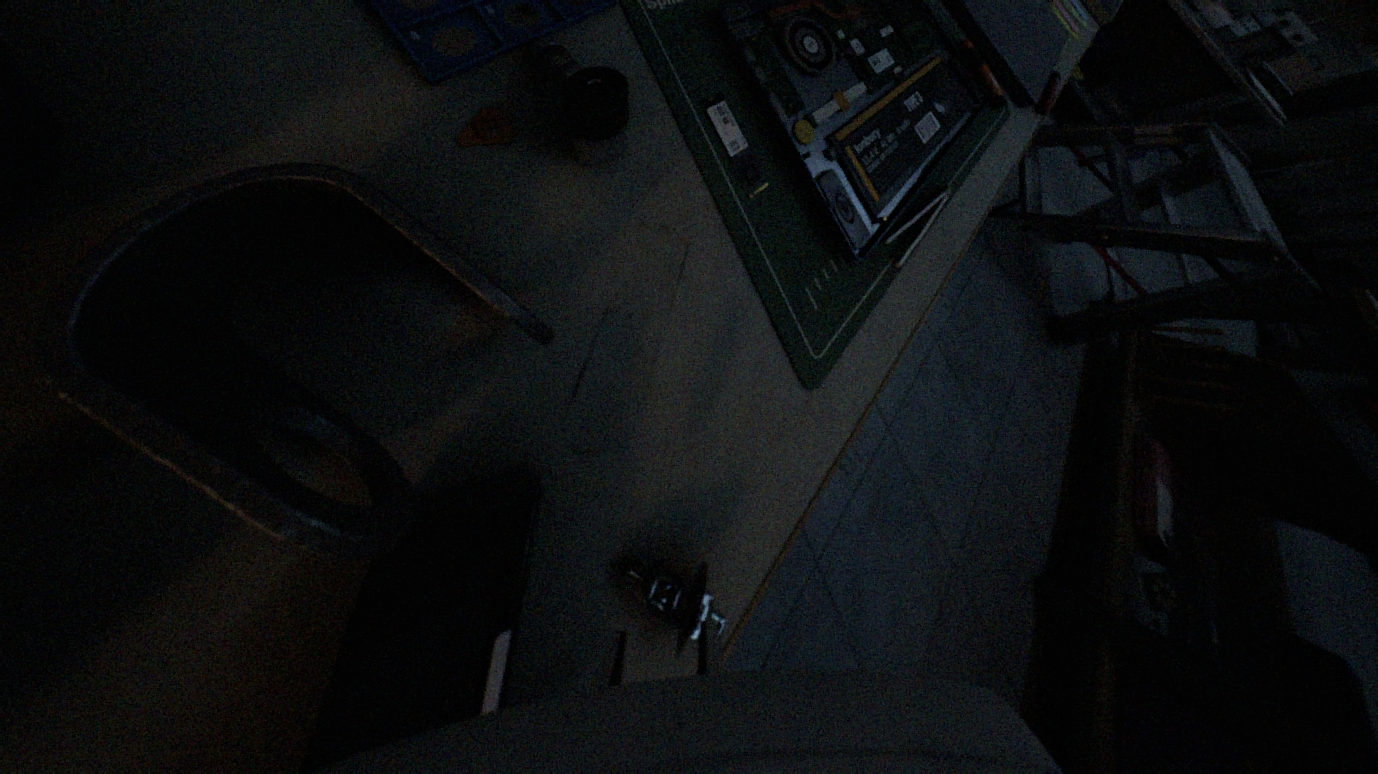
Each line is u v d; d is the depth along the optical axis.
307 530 0.100
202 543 0.129
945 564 0.928
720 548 0.190
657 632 0.168
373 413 0.156
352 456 0.141
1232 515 1.305
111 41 0.165
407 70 0.211
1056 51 0.702
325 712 0.107
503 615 0.131
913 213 0.354
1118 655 0.897
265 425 0.143
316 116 0.185
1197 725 0.763
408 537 0.131
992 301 1.406
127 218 0.148
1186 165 1.311
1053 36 0.732
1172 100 2.344
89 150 0.151
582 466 0.178
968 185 0.424
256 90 0.179
